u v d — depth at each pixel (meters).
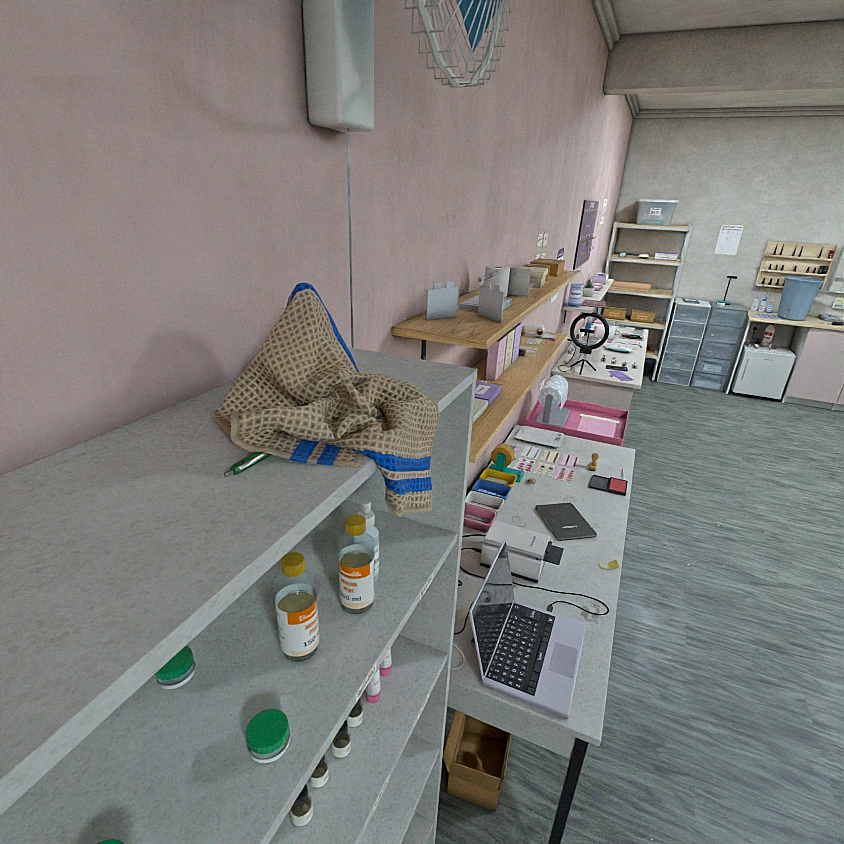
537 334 2.156
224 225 0.622
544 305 2.769
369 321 1.007
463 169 1.295
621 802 1.698
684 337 5.522
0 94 0.394
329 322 0.624
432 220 1.185
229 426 0.550
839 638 2.394
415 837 1.260
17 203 0.419
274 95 0.654
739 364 5.394
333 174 0.802
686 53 2.853
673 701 2.053
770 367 5.208
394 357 0.822
